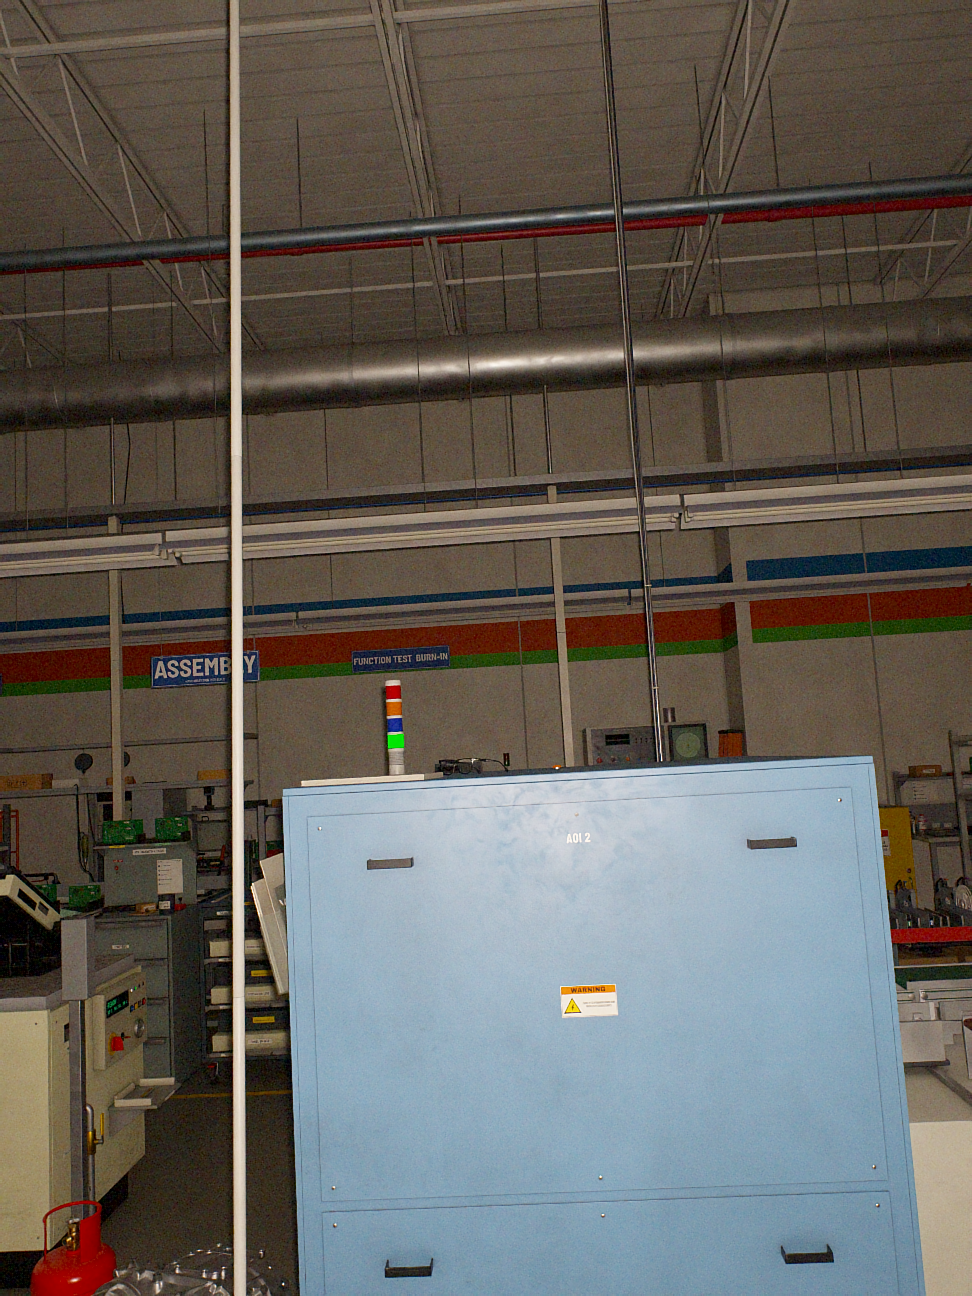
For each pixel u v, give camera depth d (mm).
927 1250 2226
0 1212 3331
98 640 7653
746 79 5382
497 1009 1994
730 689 8805
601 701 9010
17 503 9483
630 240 7703
